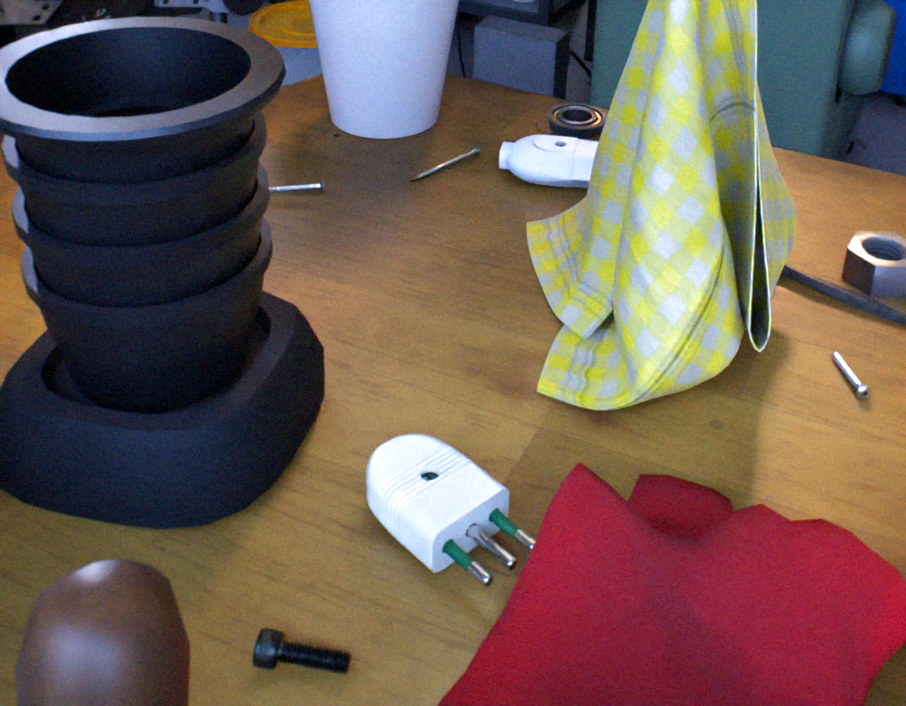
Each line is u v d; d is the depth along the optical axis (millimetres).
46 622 134
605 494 333
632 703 308
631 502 381
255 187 380
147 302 344
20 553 349
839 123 2352
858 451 415
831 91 2130
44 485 356
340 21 581
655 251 410
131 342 347
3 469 362
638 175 415
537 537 340
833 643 295
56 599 136
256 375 380
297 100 654
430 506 353
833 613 298
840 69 2130
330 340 454
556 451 405
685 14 402
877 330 484
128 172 325
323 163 588
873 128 3011
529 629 328
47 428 355
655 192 408
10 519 361
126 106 380
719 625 296
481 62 2706
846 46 2111
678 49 402
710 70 437
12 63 345
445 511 352
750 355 463
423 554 349
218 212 347
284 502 375
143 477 351
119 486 351
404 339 458
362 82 597
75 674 131
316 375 406
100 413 358
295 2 2756
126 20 383
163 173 329
